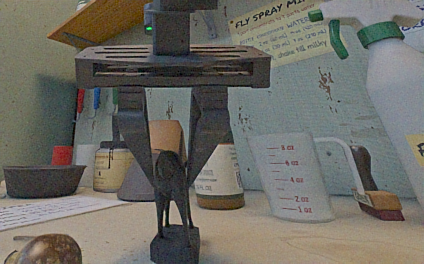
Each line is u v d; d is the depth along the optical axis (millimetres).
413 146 199
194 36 678
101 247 187
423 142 193
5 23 965
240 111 510
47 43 1065
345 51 265
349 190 347
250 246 180
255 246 179
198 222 250
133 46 214
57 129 948
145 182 384
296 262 149
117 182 479
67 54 1117
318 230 207
